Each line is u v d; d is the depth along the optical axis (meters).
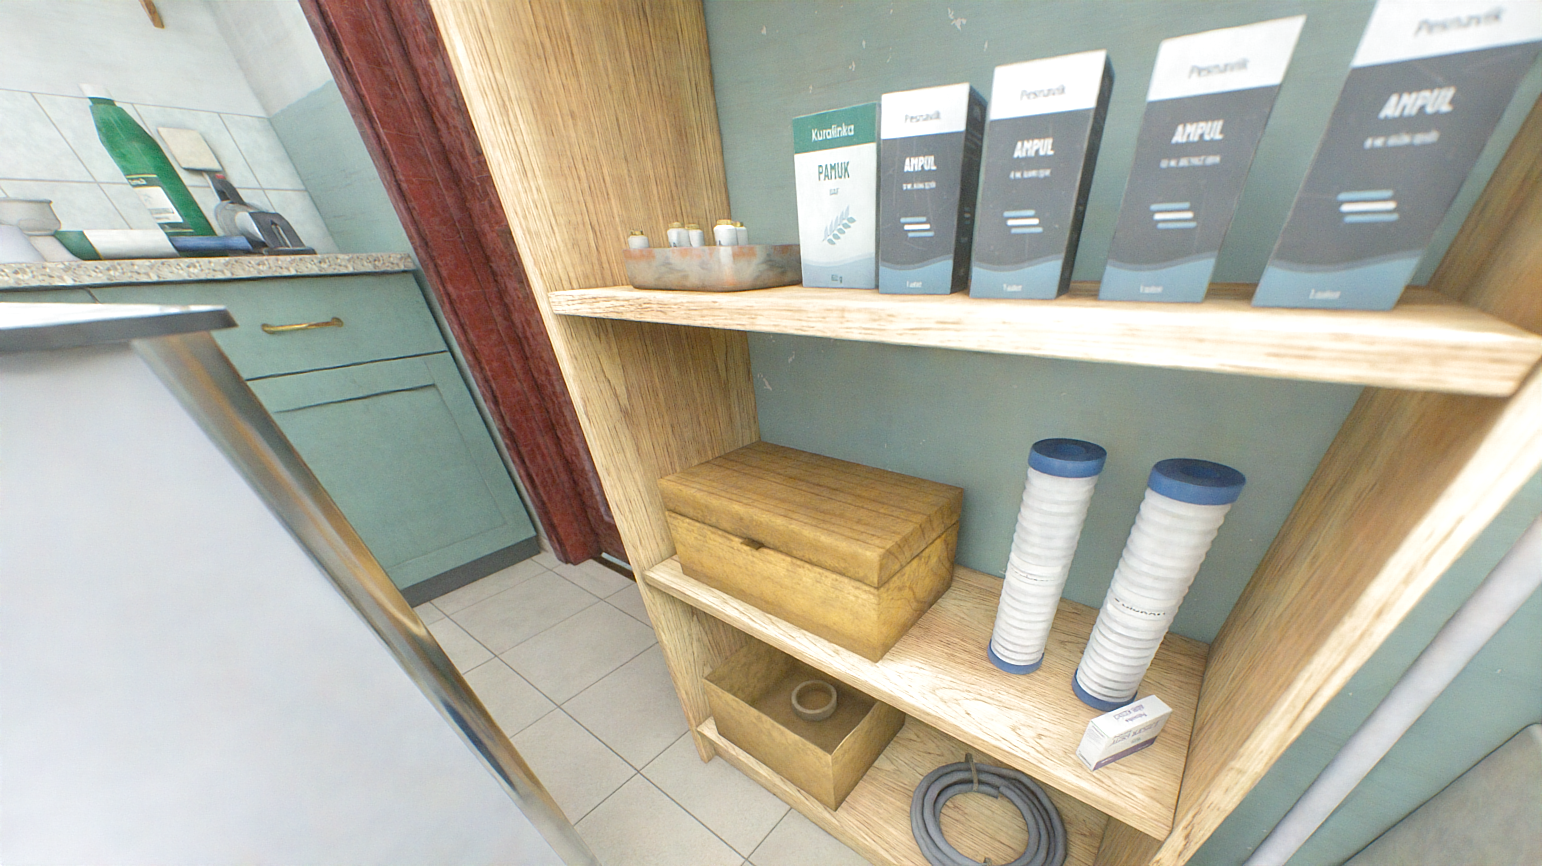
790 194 0.608
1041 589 0.483
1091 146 0.301
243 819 0.317
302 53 1.070
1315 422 0.440
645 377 0.648
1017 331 0.282
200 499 0.275
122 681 0.262
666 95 0.553
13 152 1.083
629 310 0.463
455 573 1.618
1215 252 0.286
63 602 0.241
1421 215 0.231
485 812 0.482
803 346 0.713
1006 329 0.285
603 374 0.604
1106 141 0.426
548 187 0.496
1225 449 0.488
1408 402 0.298
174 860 0.292
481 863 0.489
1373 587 0.245
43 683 0.240
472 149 1.087
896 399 0.671
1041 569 0.469
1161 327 0.244
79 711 0.251
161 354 0.251
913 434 0.683
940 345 0.312
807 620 0.611
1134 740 0.448
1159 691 0.530
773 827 0.946
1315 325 0.223
